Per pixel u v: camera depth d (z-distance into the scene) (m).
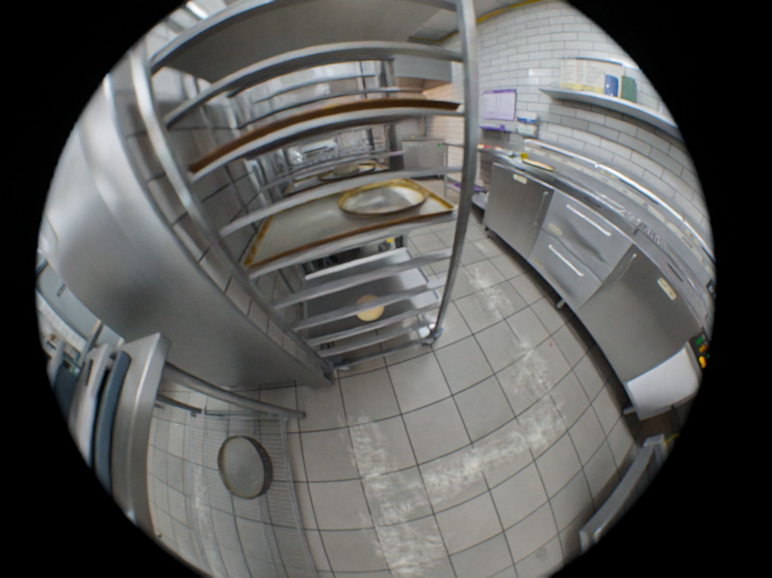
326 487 0.526
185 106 0.100
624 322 0.391
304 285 0.896
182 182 0.172
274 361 0.585
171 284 0.249
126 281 0.197
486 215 1.535
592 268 0.602
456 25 0.687
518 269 1.346
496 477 0.439
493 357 0.904
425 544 0.256
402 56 1.269
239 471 0.365
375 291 0.825
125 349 0.176
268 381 0.806
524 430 0.562
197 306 0.315
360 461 0.630
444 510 0.385
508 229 1.303
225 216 0.382
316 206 0.608
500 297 1.188
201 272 0.272
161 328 0.346
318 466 0.610
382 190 0.618
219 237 0.285
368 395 0.886
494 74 0.965
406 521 0.372
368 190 0.638
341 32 0.161
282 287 0.718
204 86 0.180
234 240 0.421
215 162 0.195
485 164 2.002
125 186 0.088
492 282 1.298
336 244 0.408
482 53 0.849
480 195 1.836
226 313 0.359
